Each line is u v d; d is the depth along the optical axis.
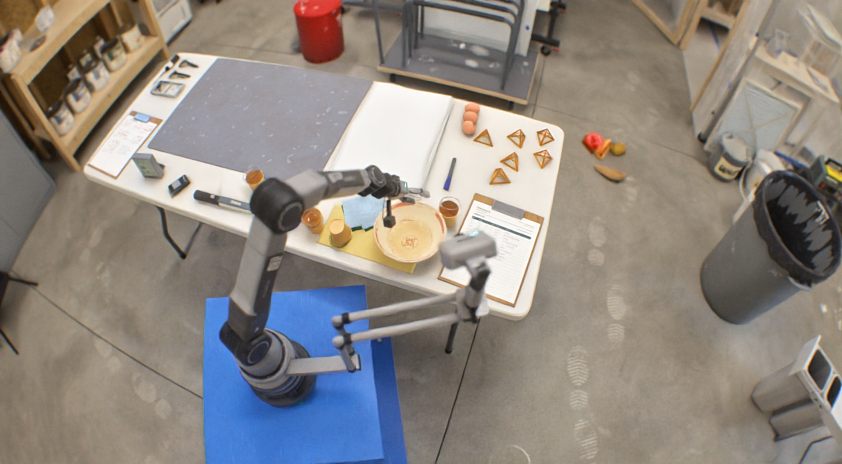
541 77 2.879
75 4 1.951
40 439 1.491
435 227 1.317
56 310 1.871
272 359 1.013
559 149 1.564
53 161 2.407
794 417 1.542
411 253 1.309
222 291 2.019
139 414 1.669
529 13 2.456
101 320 1.879
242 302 0.870
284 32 3.061
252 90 1.664
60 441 1.516
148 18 2.574
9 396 1.563
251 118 1.584
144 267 2.052
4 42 1.568
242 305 0.869
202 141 1.524
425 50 2.745
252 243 0.820
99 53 2.545
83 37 2.543
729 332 2.002
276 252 0.839
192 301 1.981
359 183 0.971
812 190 1.652
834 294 2.123
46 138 2.208
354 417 1.213
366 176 1.005
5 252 1.883
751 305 1.813
